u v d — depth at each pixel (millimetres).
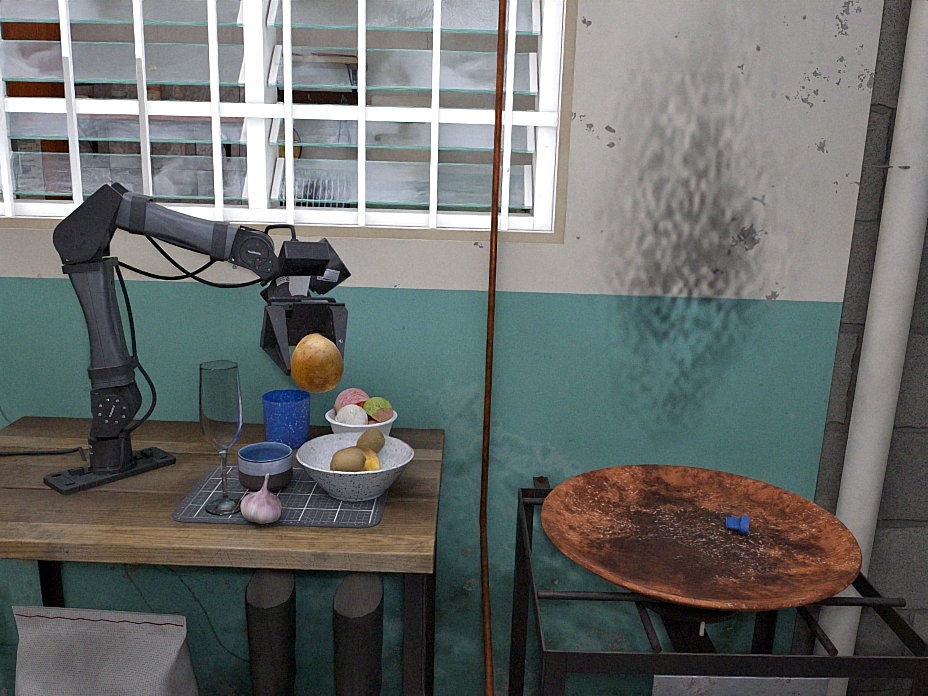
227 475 1272
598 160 1417
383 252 1457
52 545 1045
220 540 1063
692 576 1086
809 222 1442
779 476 1562
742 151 1412
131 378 1235
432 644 1615
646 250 1455
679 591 1036
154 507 1154
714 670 977
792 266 1462
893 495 1577
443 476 1563
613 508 1293
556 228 1451
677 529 1225
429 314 1485
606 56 1374
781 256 1458
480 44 3487
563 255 1458
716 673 978
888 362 1428
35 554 1048
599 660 973
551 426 1538
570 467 1558
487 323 1469
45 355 1505
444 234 1454
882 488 1512
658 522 1247
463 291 1474
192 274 1292
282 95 3523
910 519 1590
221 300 1479
